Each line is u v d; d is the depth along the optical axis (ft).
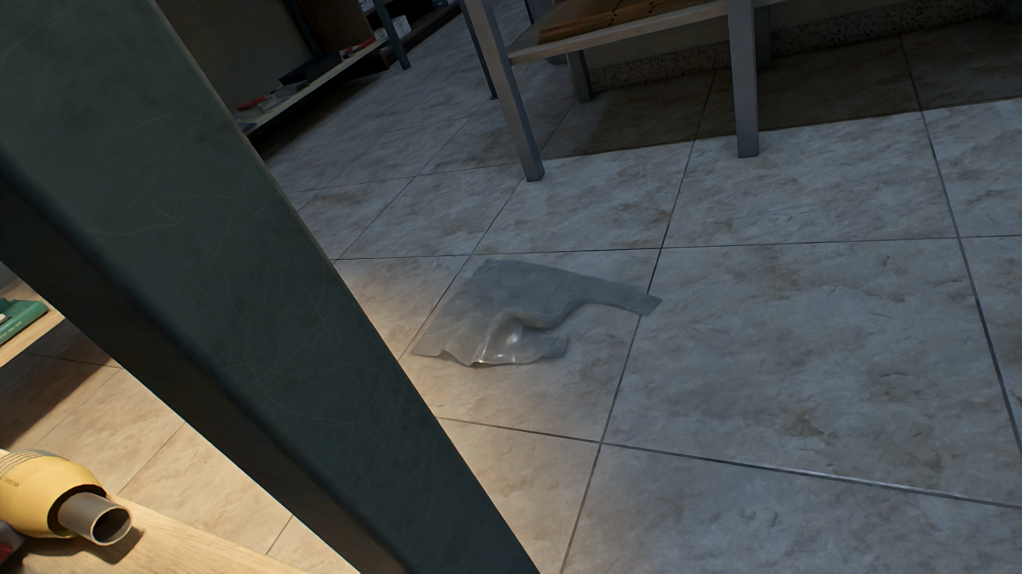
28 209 0.268
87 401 4.168
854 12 4.343
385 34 10.614
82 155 0.277
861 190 3.006
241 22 9.264
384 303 3.800
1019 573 1.518
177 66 0.318
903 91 3.643
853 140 3.401
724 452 2.090
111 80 0.288
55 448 3.792
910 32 4.271
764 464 2.001
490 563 0.646
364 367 0.457
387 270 4.161
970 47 3.789
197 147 0.329
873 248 2.643
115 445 3.565
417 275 3.946
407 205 5.007
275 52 9.861
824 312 2.445
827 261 2.680
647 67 5.245
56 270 0.313
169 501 2.958
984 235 2.475
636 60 5.251
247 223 0.359
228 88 9.074
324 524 0.512
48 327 3.747
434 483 0.546
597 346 2.765
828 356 2.262
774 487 1.925
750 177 3.471
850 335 2.305
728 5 3.094
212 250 0.339
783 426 2.091
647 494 2.064
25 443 3.990
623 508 2.054
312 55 10.464
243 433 0.401
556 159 4.680
